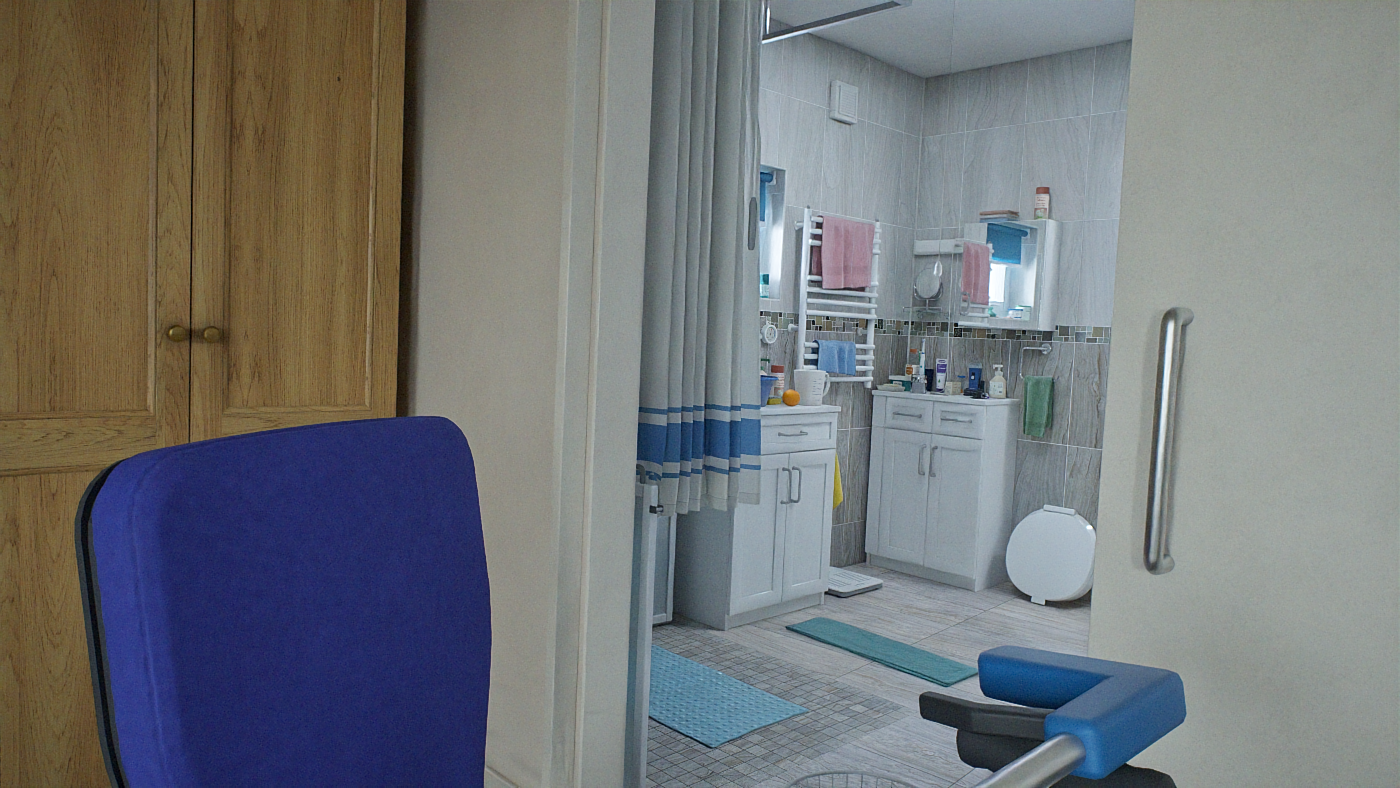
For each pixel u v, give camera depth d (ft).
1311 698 2.933
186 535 2.527
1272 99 2.992
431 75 7.300
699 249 6.924
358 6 6.852
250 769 2.628
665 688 9.390
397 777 3.169
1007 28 12.638
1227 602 3.103
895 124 14.768
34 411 5.679
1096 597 3.417
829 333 14.017
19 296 5.584
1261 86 3.014
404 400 7.687
